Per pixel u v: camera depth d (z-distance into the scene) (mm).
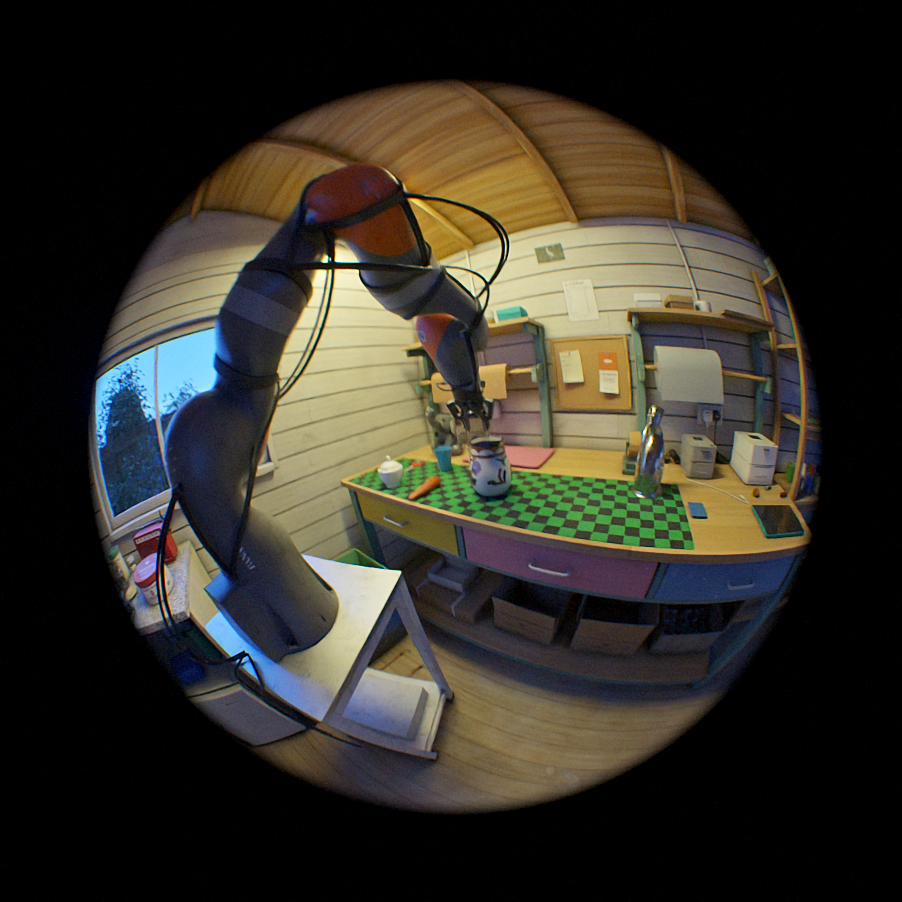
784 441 325
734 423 594
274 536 312
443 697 609
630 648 587
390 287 341
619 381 948
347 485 1122
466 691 757
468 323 466
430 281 368
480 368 1206
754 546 206
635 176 298
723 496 443
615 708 419
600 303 890
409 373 1591
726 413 620
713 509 419
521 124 234
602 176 402
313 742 303
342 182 142
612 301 851
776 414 349
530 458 1092
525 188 636
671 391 804
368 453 1389
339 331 1161
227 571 221
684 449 696
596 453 1061
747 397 507
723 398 617
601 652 674
